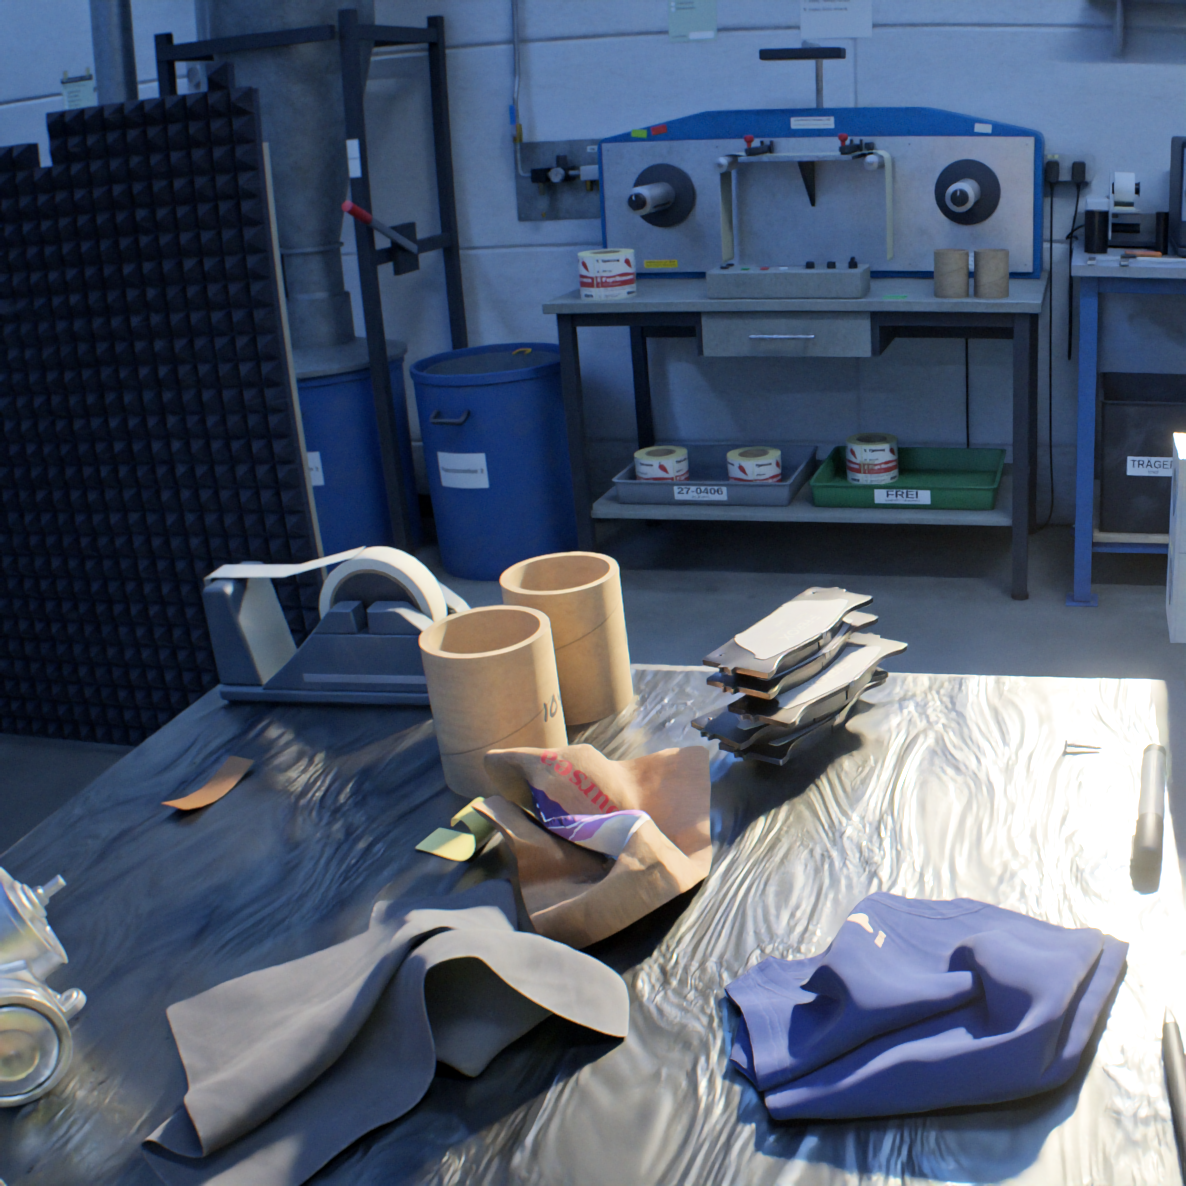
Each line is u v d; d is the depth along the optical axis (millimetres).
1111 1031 620
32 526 2249
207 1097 497
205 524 2230
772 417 3908
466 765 796
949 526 3986
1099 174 3629
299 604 2309
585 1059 583
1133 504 3384
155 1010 579
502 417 3328
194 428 2167
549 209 3682
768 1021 604
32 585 2301
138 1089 524
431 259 3742
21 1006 498
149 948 626
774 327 3177
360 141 3063
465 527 3423
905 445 3936
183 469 2203
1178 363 3822
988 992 612
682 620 3249
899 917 688
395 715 910
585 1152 525
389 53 3516
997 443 3923
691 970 653
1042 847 778
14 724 2436
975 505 3421
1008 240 3458
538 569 938
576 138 3609
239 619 896
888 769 864
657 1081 572
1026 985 606
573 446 3298
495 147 3618
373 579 908
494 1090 557
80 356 2110
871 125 3364
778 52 3157
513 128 3519
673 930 685
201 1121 484
